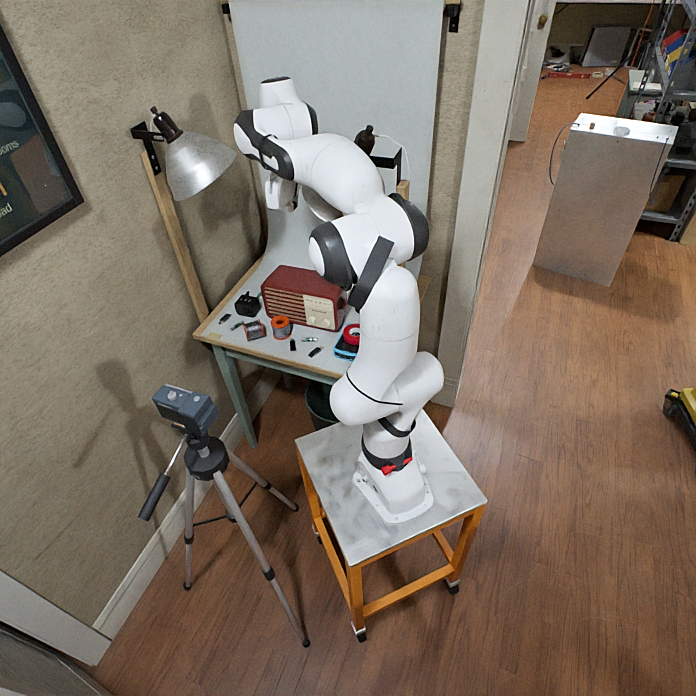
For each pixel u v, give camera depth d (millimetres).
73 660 1535
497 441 2027
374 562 1700
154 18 1158
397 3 1153
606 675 1422
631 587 1589
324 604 1610
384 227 785
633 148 2220
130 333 1338
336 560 1516
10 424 1053
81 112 1036
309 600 1622
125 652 1542
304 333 1531
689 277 2729
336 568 1498
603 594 1579
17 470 1097
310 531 1795
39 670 1080
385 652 1499
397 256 811
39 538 1204
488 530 1757
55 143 977
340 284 809
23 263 994
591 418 2080
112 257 1213
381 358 861
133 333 1349
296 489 1924
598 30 5363
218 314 1624
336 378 1494
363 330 849
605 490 1839
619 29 5328
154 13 1154
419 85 1261
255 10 1292
